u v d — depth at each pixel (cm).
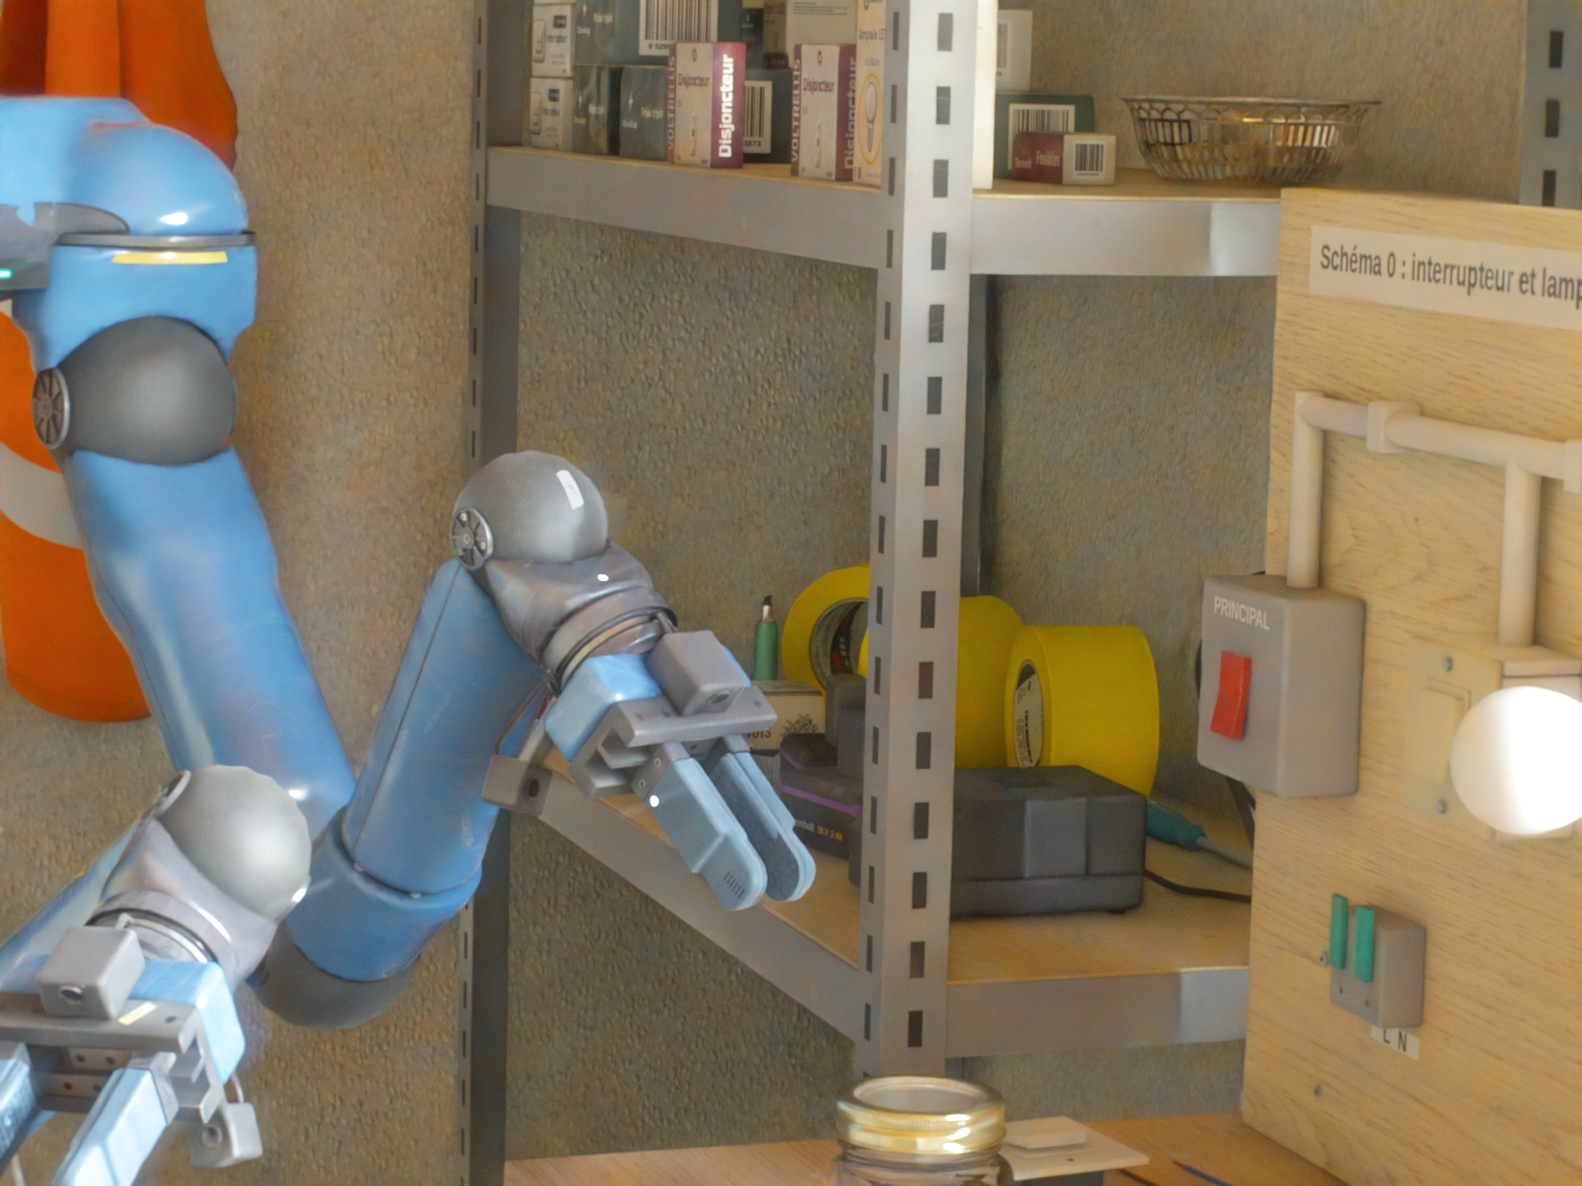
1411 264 192.9
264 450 295.1
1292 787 197.9
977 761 272.5
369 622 299.4
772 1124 315.4
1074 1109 295.0
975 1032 215.2
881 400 211.2
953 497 210.5
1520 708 158.7
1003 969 217.7
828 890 237.4
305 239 294.1
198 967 165.0
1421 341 192.1
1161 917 232.2
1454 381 189.0
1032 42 299.0
